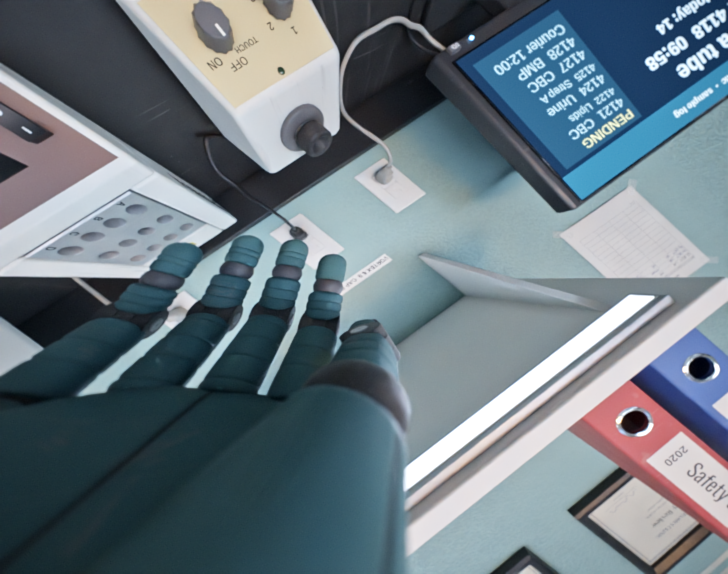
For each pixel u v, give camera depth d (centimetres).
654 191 46.0
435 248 42.9
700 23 27.7
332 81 20.9
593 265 44.8
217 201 38.8
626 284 21.6
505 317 28.8
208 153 28.4
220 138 28.6
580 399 15.7
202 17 14.0
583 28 25.9
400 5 28.2
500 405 17.4
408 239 42.6
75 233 20.1
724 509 18.3
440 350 31.3
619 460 23.7
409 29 31.7
